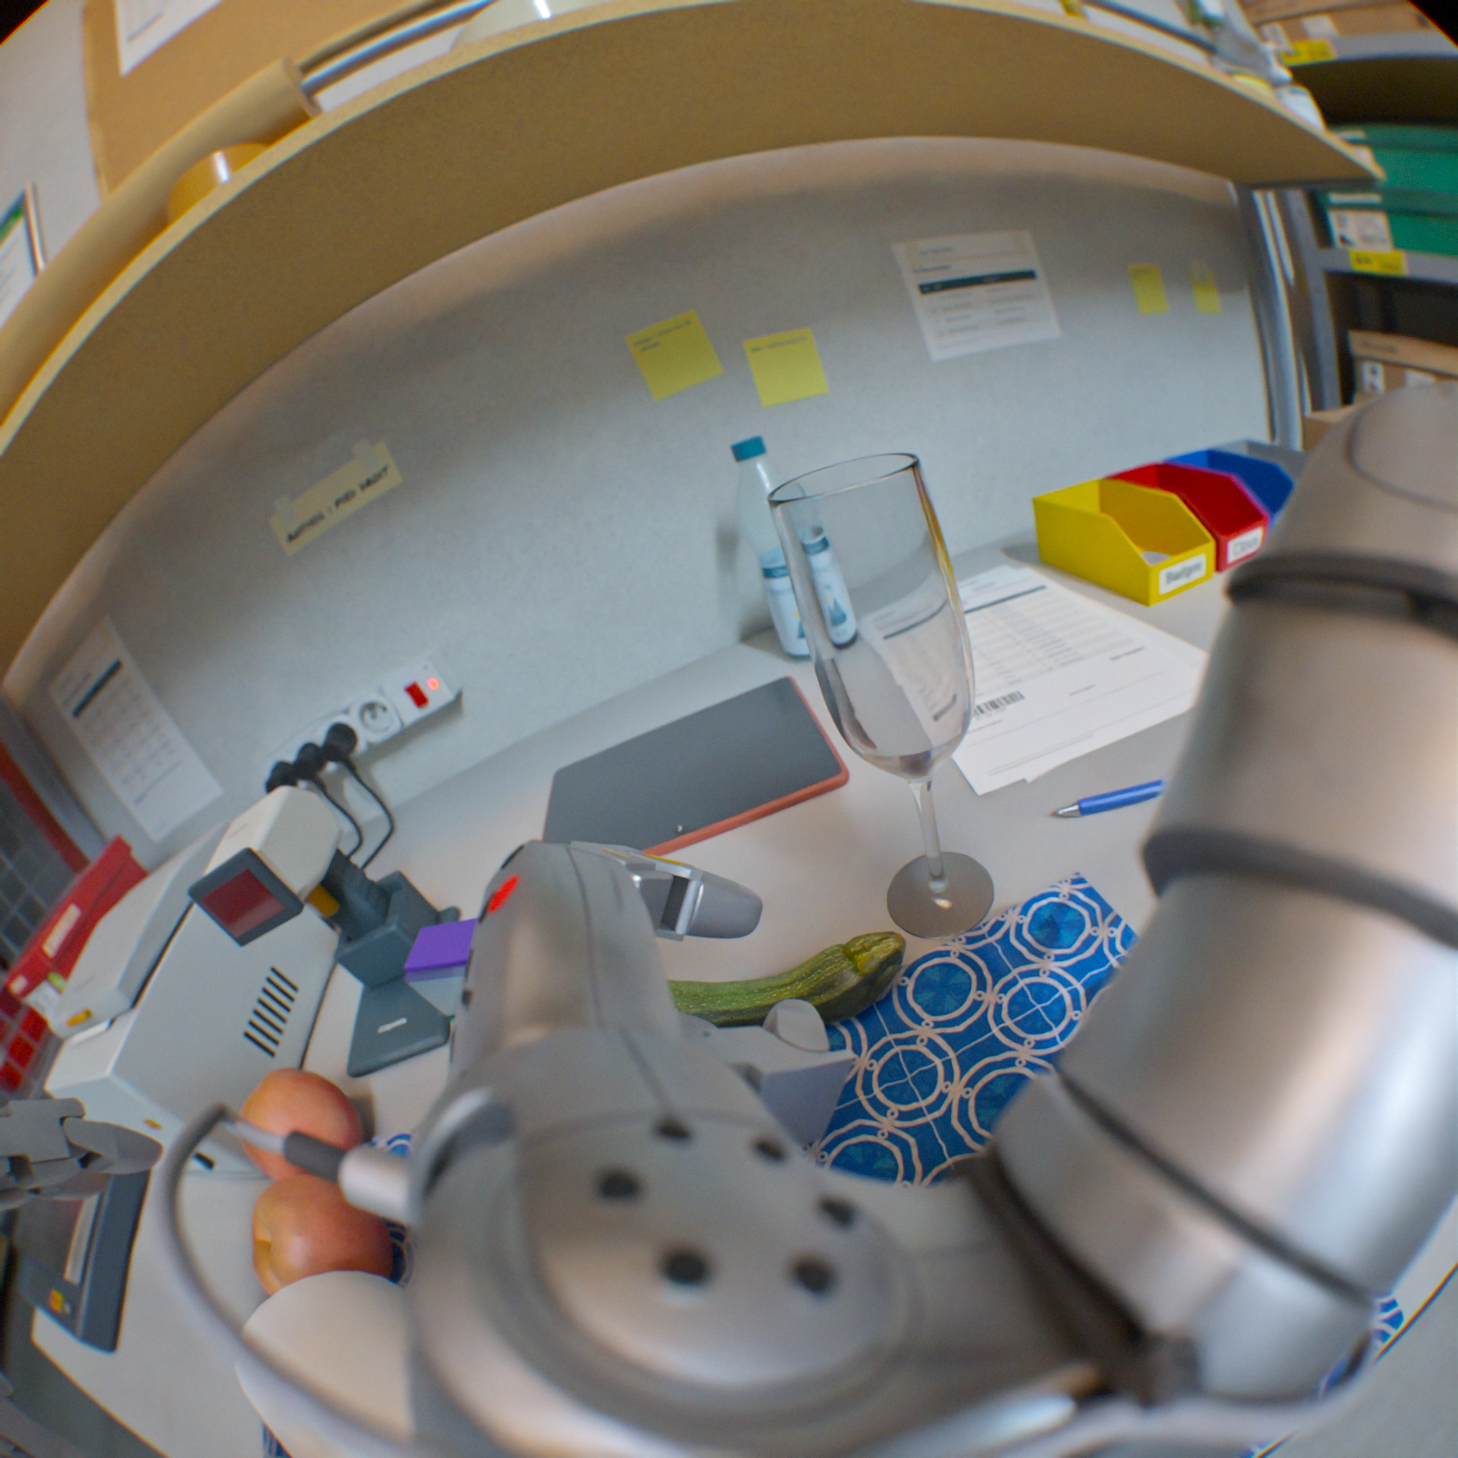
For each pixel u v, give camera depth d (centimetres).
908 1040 23.1
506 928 10.0
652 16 11.6
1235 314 49.0
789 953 29.6
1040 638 43.4
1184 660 34.4
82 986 22.4
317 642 53.5
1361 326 47.9
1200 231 41.1
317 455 43.6
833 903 31.2
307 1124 21.9
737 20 13.0
